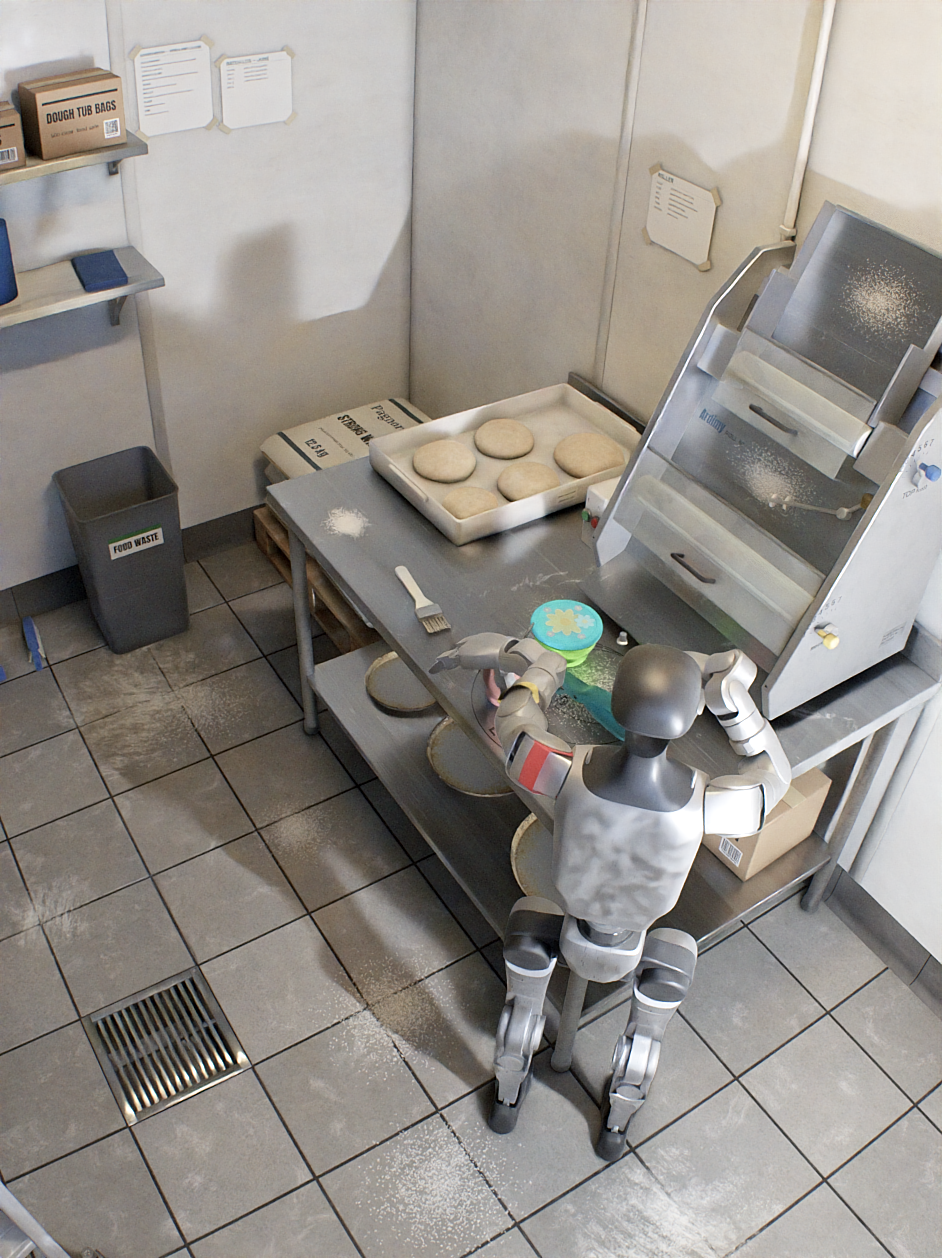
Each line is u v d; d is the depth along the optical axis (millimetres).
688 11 2048
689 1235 2039
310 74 2804
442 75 2867
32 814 2743
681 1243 2026
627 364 2663
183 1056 2282
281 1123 2178
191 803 2812
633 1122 2228
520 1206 2076
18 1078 2190
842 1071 2331
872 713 2054
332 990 2430
